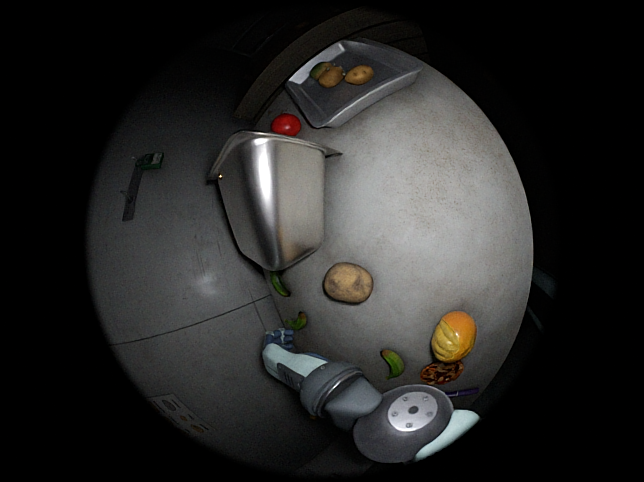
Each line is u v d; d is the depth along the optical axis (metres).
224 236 0.341
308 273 0.264
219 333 0.242
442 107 0.071
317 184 0.164
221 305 0.278
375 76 0.102
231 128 0.401
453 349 0.065
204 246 0.286
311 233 0.180
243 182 0.107
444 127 0.083
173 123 0.164
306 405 0.051
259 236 0.132
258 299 0.370
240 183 0.109
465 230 0.100
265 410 0.184
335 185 0.199
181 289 0.204
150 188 0.150
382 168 0.152
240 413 0.124
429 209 0.126
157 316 0.121
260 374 0.263
